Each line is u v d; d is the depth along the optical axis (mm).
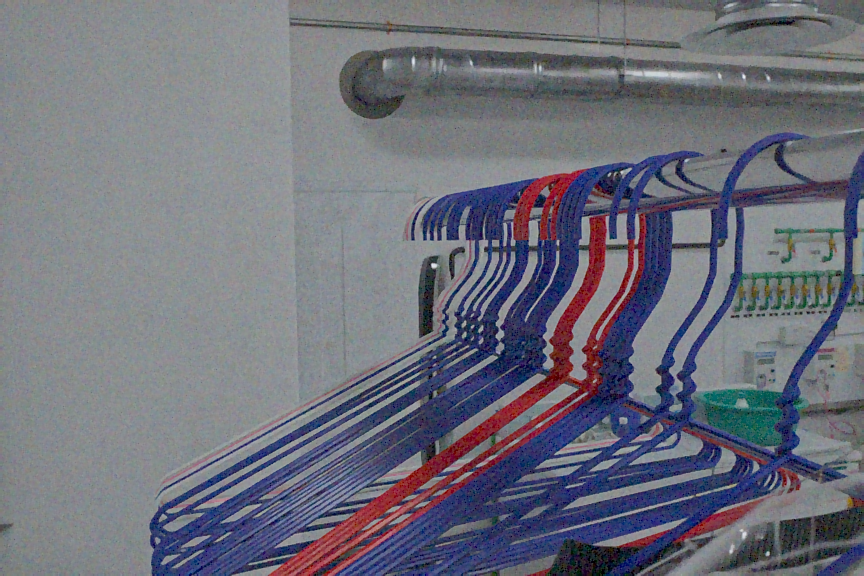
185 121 1034
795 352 4555
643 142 4215
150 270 1033
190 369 1054
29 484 1007
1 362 990
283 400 1090
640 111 4200
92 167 1006
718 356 4421
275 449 483
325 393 566
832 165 214
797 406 3467
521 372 426
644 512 492
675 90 3760
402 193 1537
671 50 4230
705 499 513
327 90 3740
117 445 1034
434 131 3895
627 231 283
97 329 1019
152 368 1040
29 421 1003
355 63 3763
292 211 1080
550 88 3595
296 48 3689
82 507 1026
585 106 4110
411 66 3389
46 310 1001
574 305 403
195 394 1058
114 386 1029
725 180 257
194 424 1059
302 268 1488
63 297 1006
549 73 3563
